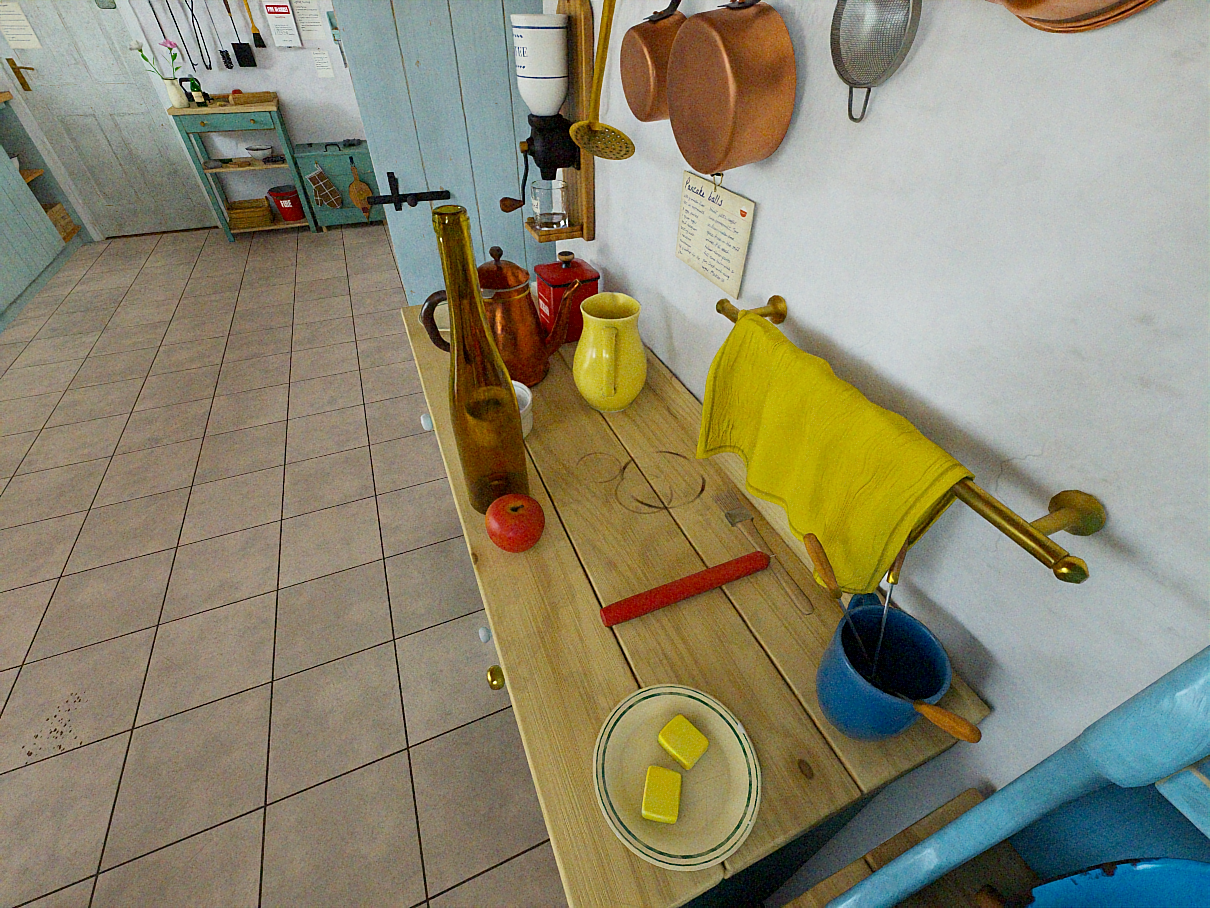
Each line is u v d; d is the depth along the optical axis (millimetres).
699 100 478
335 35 3560
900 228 406
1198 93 248
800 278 517
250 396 2314
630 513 657
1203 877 227
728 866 391
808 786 430
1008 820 314
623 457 737
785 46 435
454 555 1671
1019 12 268
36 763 1205
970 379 385
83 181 3540
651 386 866
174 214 3832
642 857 382
